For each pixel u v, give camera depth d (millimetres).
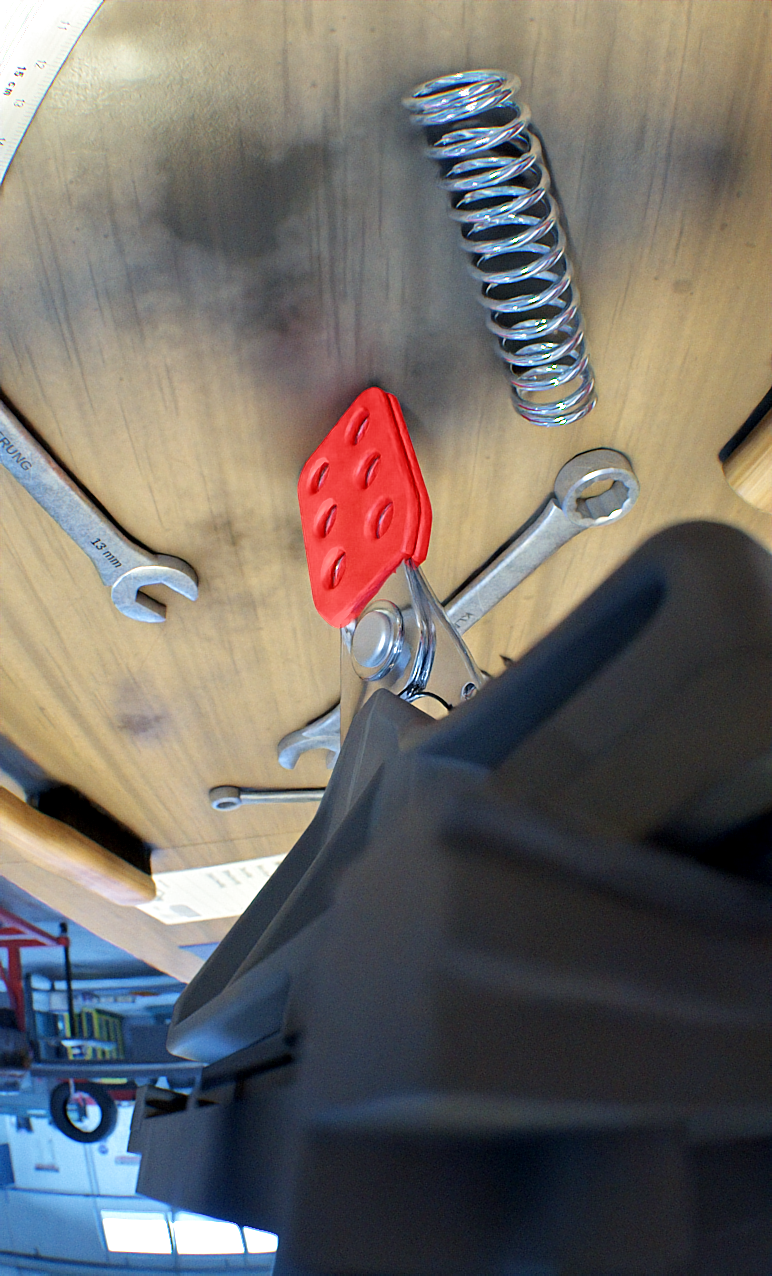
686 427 210
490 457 212
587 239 148
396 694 147
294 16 91
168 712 304
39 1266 6031
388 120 116
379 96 111
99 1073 4792
